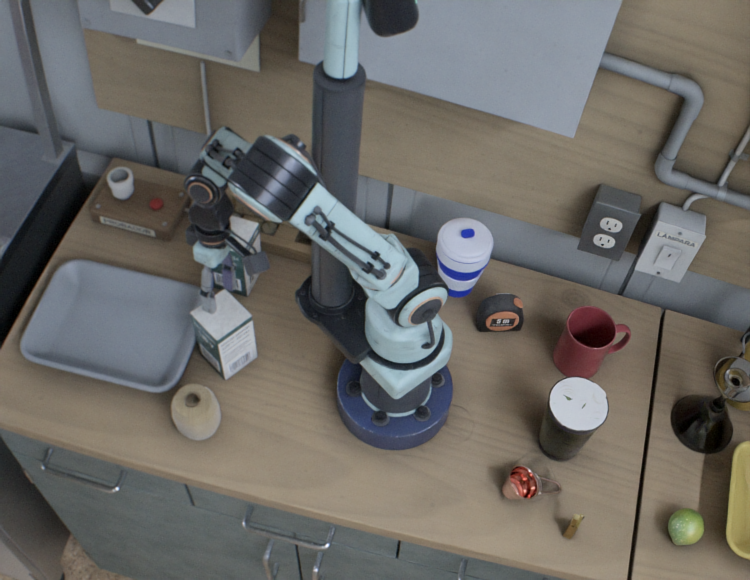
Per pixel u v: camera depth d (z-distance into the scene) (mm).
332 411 1225
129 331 1177
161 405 1144
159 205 1259
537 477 1250
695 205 1281
